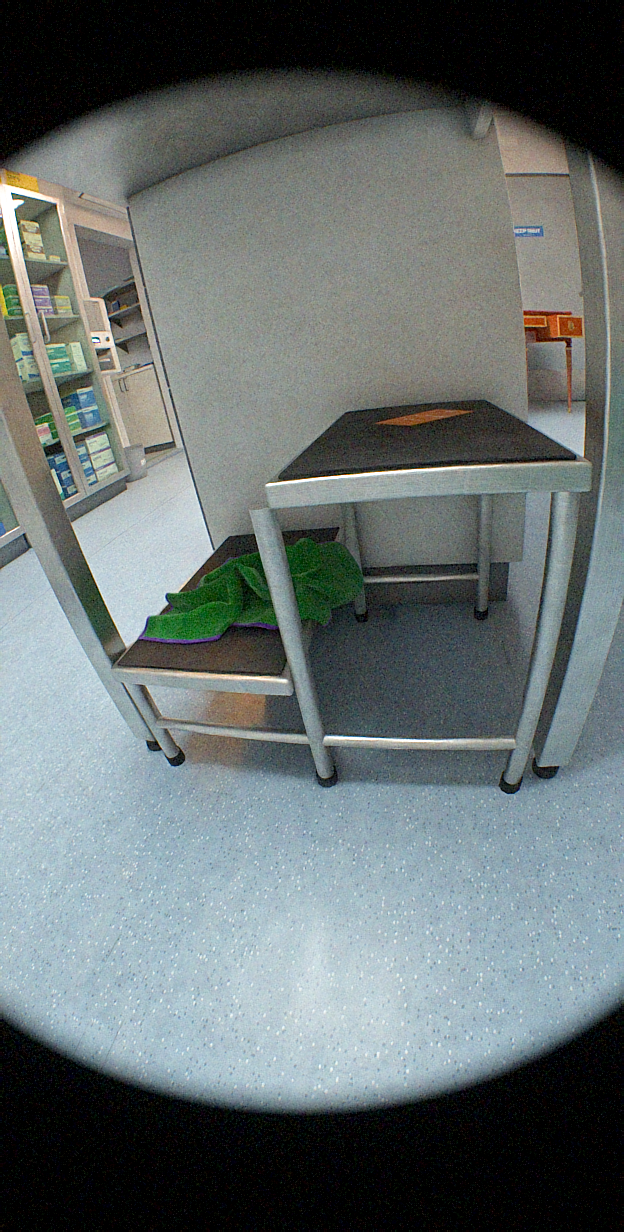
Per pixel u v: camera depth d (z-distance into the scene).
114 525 1.807
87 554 1.515
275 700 0.656
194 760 0.570
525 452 0.260
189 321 0.607
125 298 3.484
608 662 0.567
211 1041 0.248
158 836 0.462
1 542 1.580
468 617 0.751
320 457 0.334
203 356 0.637
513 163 2.141
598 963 0.240
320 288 0.541
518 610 0.737
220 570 0.557
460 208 0.429
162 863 0.427
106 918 0.364
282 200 0.473
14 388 0.346
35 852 0.444
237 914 0.365
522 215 2.382
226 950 0.330
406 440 0.344
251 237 0.514
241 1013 0.272
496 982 0.258
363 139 0.397
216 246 0.530
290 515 0.764
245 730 0.485
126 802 0.514
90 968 0.310
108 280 3.397
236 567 0.519
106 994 0.286
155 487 2.378
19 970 0.298
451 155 0.385
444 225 0.449
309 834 0.442
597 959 0.244
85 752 0.608
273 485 0.298
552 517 0.269
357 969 0.299
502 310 0.496
